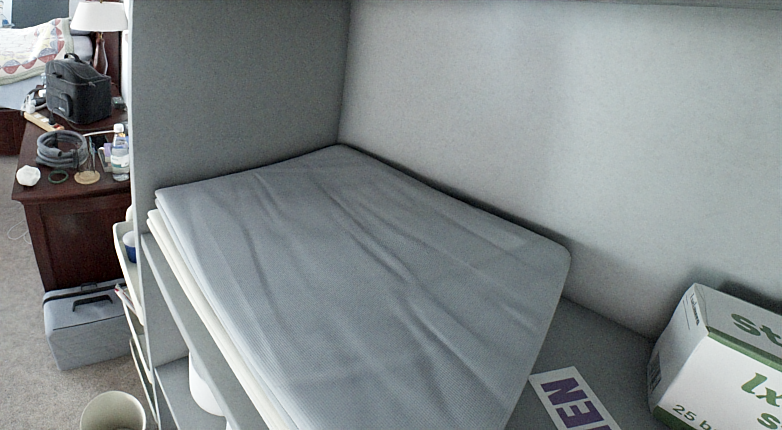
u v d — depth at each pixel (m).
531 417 0.077
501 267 0.165
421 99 0.355
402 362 0.111
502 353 0.097
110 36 2.311
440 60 0.337
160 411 0.330
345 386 0.102
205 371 0.156
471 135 0.290
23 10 4.538
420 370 0.103
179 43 0.338
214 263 0.212
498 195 0.248
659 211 0.113
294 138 0.428
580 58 0.198
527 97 0.241
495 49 0.277
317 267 0.207
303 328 0.148
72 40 2.366
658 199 0.116
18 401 0.481
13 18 4.443
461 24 0.316
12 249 1.151
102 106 1.464
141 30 0.317
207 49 0.355
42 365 0.628
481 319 0.126
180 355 0.349
